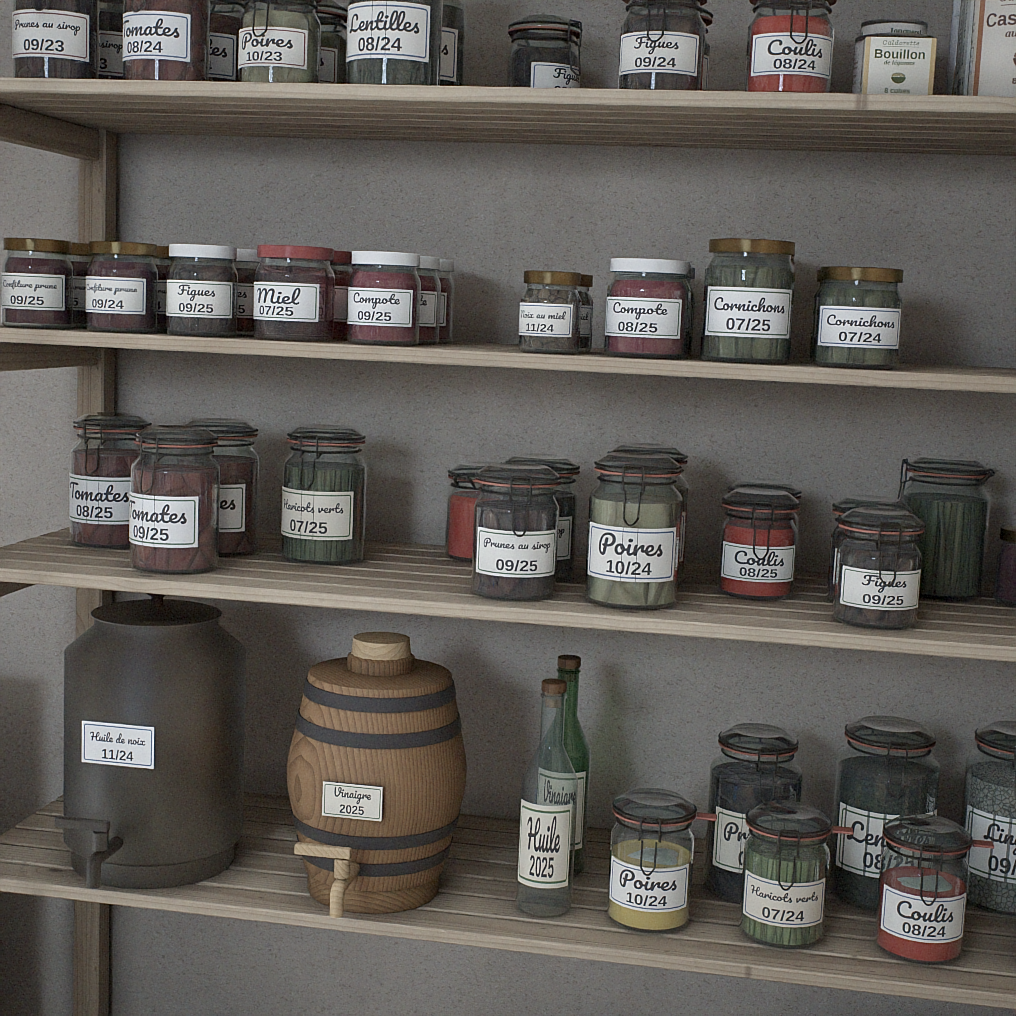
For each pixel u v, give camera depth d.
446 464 2.091
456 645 2.119
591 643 2.085
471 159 2.034
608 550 1.686
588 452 2.055
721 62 1.963
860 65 1.634
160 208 2.120
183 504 1.769
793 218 1.971
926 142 1.796
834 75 1.941
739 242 1.609
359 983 2.209
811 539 2.017
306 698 1.779
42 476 2.201
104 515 1.924
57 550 1.910
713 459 2.026
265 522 2.148
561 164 2.014
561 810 1.762
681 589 1.829
